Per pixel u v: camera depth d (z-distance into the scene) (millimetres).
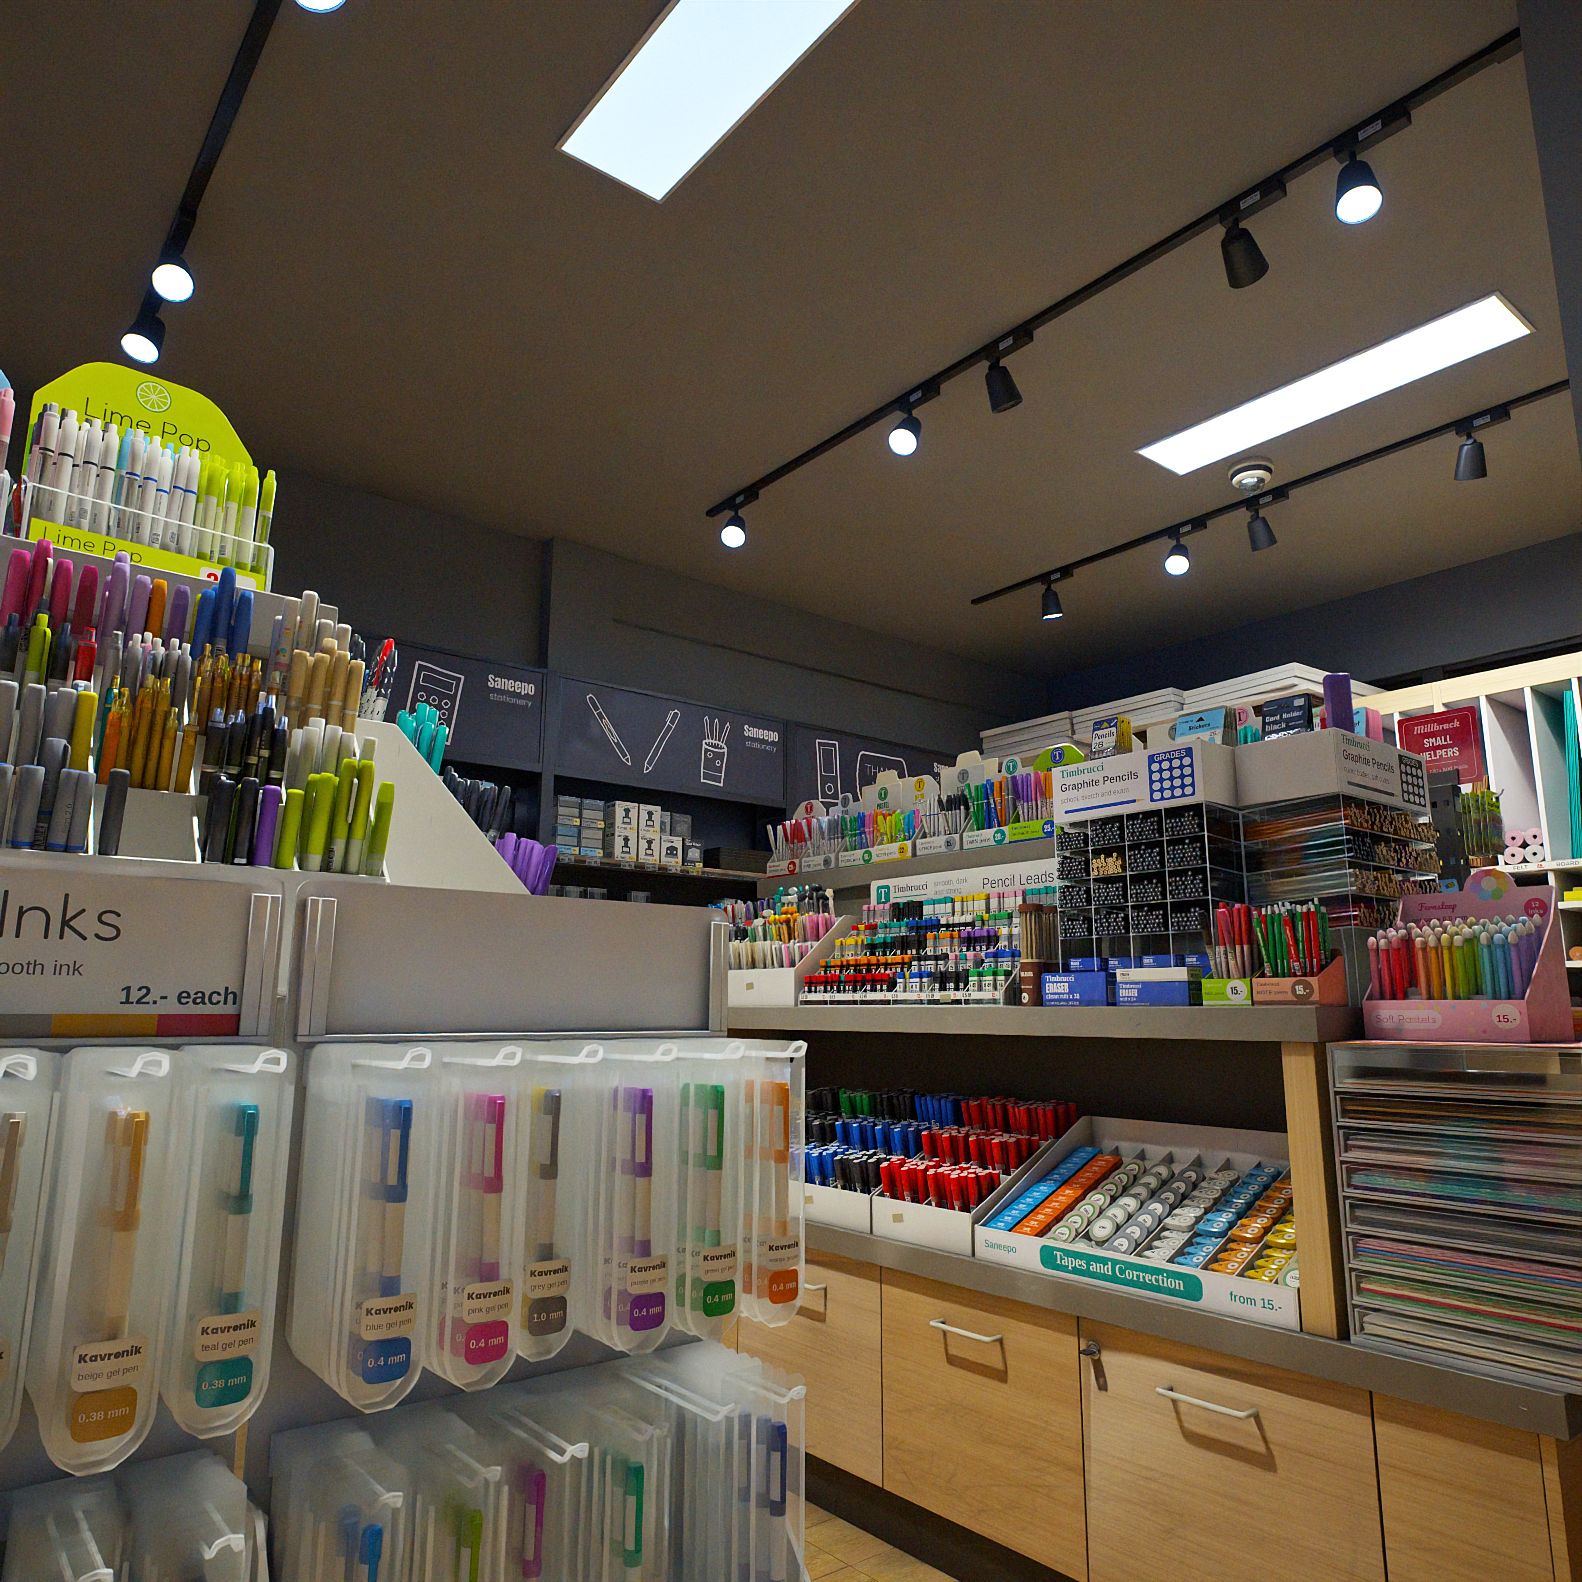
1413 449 4054
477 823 1090
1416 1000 1604
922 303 3227
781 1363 2432
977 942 2284
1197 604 5602
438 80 2458
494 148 2652
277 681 858
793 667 5657
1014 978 2137
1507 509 4535
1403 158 2674
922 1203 2205
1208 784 1879
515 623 4746
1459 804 2172
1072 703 6716
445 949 739
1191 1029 1753
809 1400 2350
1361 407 3774
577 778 4444
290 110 2542
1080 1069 2477
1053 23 2311
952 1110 2484
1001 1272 1979
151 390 1082
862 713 5915
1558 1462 1338
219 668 838
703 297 3203
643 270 3087
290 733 866
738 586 5384
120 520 978
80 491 961
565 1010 787
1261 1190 1911
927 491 4394
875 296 3196
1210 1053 2242
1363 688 5010
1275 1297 1616
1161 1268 1760
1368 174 2519
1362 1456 1505
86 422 1006
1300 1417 1574
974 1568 2000
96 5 2277
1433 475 4250
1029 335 3309
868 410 3803
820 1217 2391
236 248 3003
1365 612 5410
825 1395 2315
